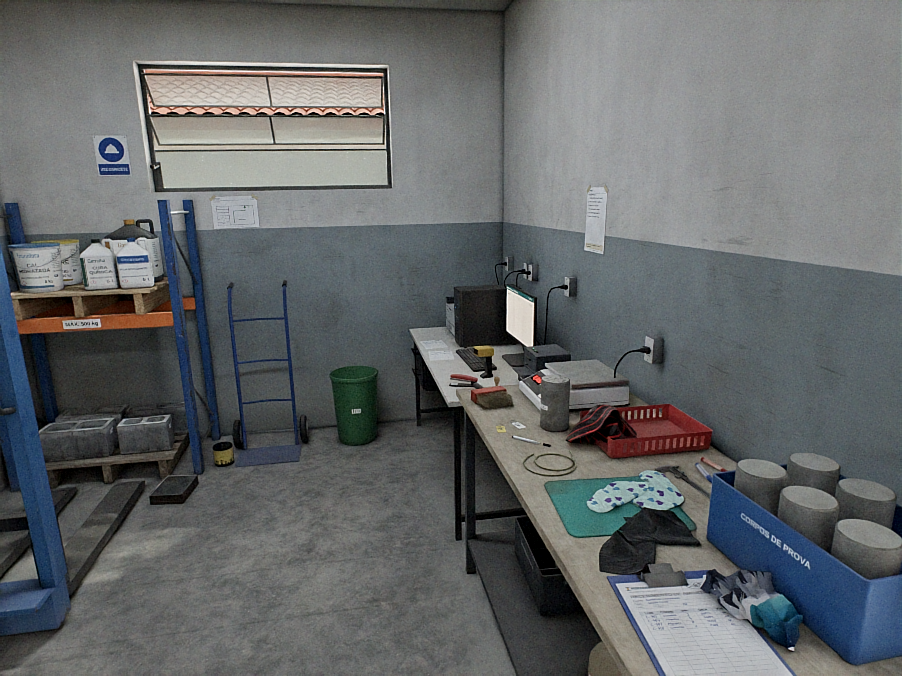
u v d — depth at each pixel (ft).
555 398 6.454
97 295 11.477
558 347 9.648
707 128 6.029
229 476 11.863
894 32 3.970
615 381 7.124
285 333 12.598
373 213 13.308
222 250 12.930
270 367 13.737
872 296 4.257
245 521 10.182
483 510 10.388
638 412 6.721
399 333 14.086
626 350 8.082
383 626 7.617
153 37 11.736
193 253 12.593
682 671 3.220
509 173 13.104
